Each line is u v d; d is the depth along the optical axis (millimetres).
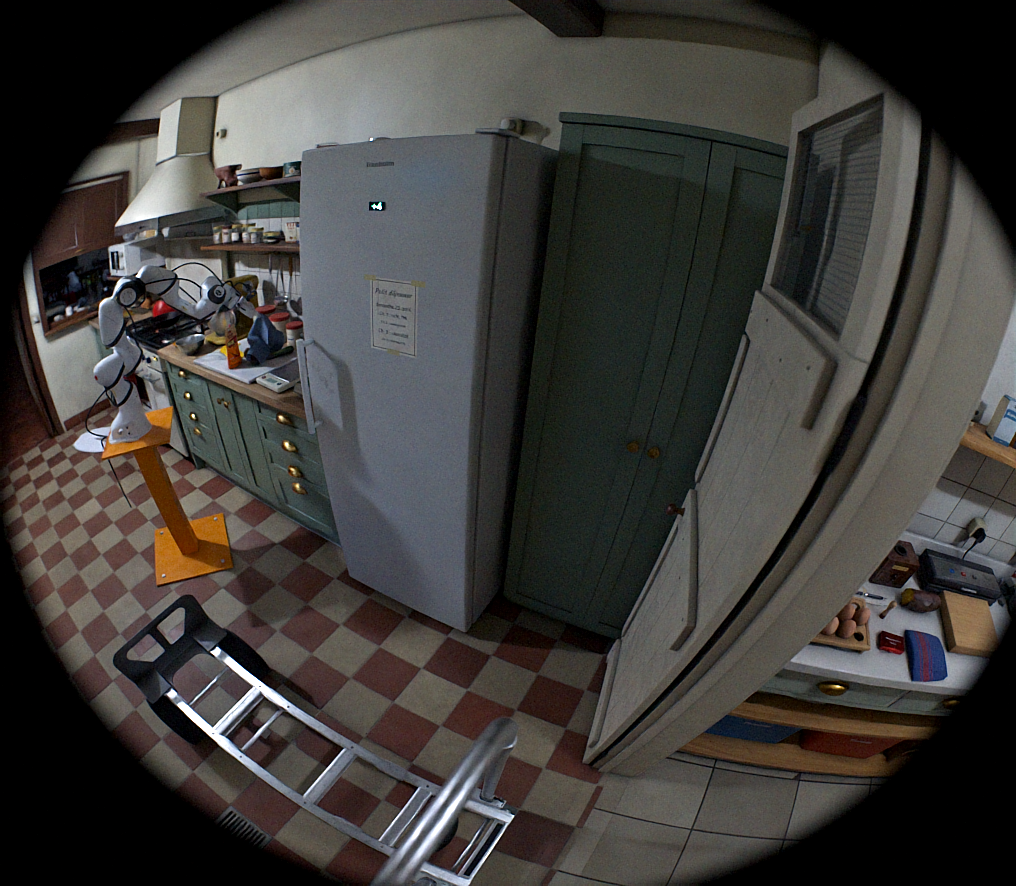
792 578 562
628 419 1232
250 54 1143
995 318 297
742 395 881
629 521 1387
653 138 835
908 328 365
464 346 1054
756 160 765
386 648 1641
